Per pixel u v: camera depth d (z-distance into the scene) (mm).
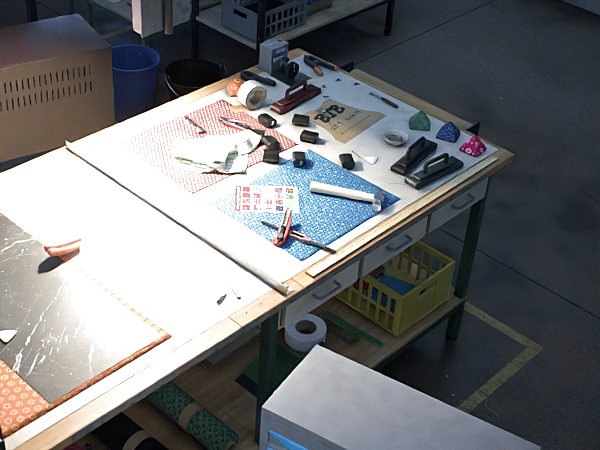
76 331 2875
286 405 2440
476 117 5806
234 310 2991
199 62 5687
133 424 3365
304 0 5884
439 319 4082
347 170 3624
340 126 3864
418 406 2465
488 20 6860
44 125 4483
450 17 6860
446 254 4765
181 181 3504
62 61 4364
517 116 5845
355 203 3464
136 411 3556
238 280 3101
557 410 4005
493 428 2423
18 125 4413
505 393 4062
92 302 2977
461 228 4938
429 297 3996
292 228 3328
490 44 6570
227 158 3614
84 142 3665
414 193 3537
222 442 3351
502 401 4025
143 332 2888
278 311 3143
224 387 3675
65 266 3100
